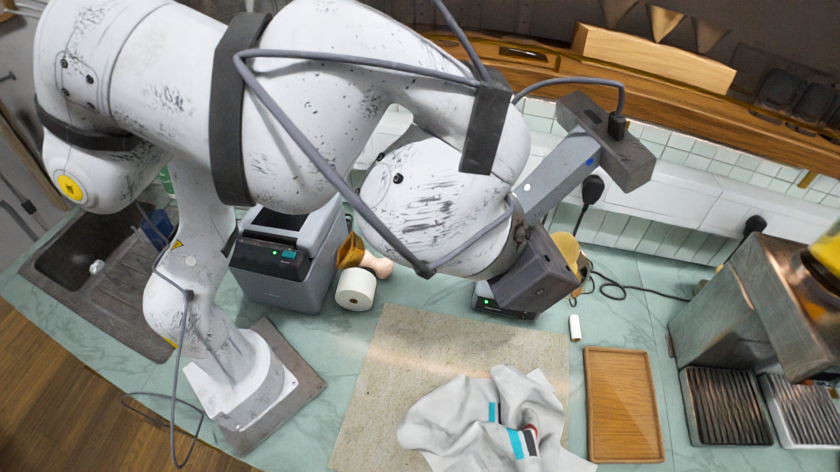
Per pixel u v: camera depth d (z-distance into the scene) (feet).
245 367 1.333
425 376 1.696
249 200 0.552
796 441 1.090
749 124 0.904
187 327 0.978
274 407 1.501
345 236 2.291
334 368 1.726
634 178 0.602
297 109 0.450
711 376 1.527
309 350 1.799
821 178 1.405
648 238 2.214
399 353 1.796
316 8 0.425
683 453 1.252
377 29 0.442
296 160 0.489
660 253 2.276
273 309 1.990
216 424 1.426
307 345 1.821
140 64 0.366
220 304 1.992
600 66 1.166
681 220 1.797
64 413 3.517
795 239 1.569
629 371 1.629
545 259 0.786
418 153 0.578
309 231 1.805
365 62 0.427
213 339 1.106
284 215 1.899
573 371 1.685
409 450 1.403
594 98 1.033
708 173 1.683
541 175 0.760
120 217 3.125
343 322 1.944
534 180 0.773
